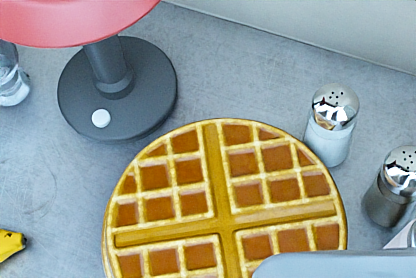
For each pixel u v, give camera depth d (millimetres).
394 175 456
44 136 580
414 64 569
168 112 571
